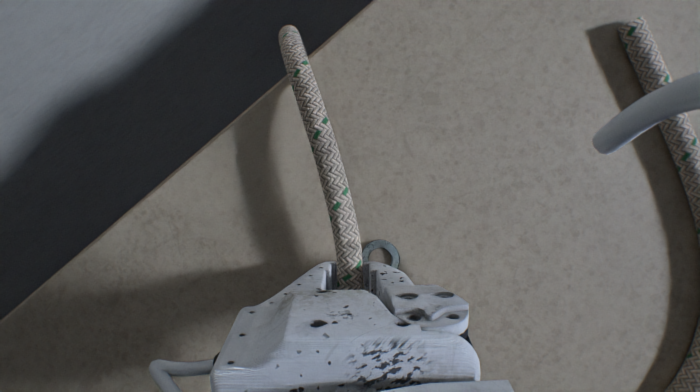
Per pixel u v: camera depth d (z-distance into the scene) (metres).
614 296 0.220
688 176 0.210
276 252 0.226
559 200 0.221
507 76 0.222
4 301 0.620
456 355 0.113
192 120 0.541
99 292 0.230
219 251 0.227
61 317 0.231
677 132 0.209
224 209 0.227
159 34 0.355
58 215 0.507
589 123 0.220
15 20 0.253
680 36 0.219
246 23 0.434
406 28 0.224
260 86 0.602
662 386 0.219
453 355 0.113
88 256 0.230
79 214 0.545
